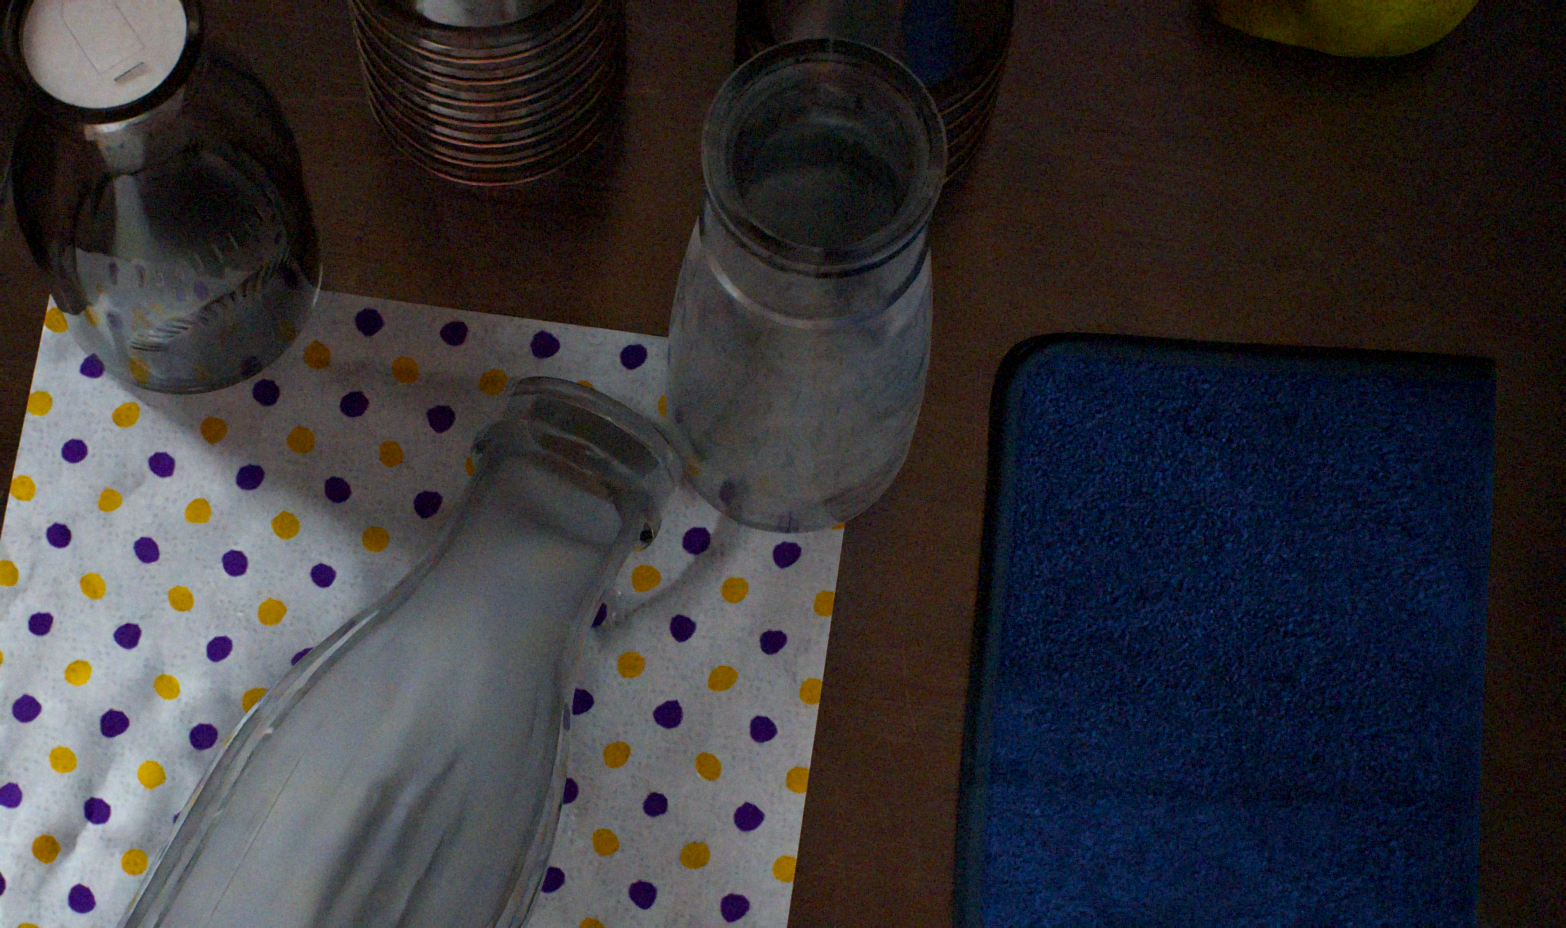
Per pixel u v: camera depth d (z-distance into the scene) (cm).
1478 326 108.4
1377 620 105.8
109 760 105.6
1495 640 106.1
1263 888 103.9
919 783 105.3
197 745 105.7
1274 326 108.5
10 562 107.1
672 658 106.2
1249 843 104.2
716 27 111.0
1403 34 106.3
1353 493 106.6
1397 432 107.1
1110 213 109.4
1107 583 106.1
